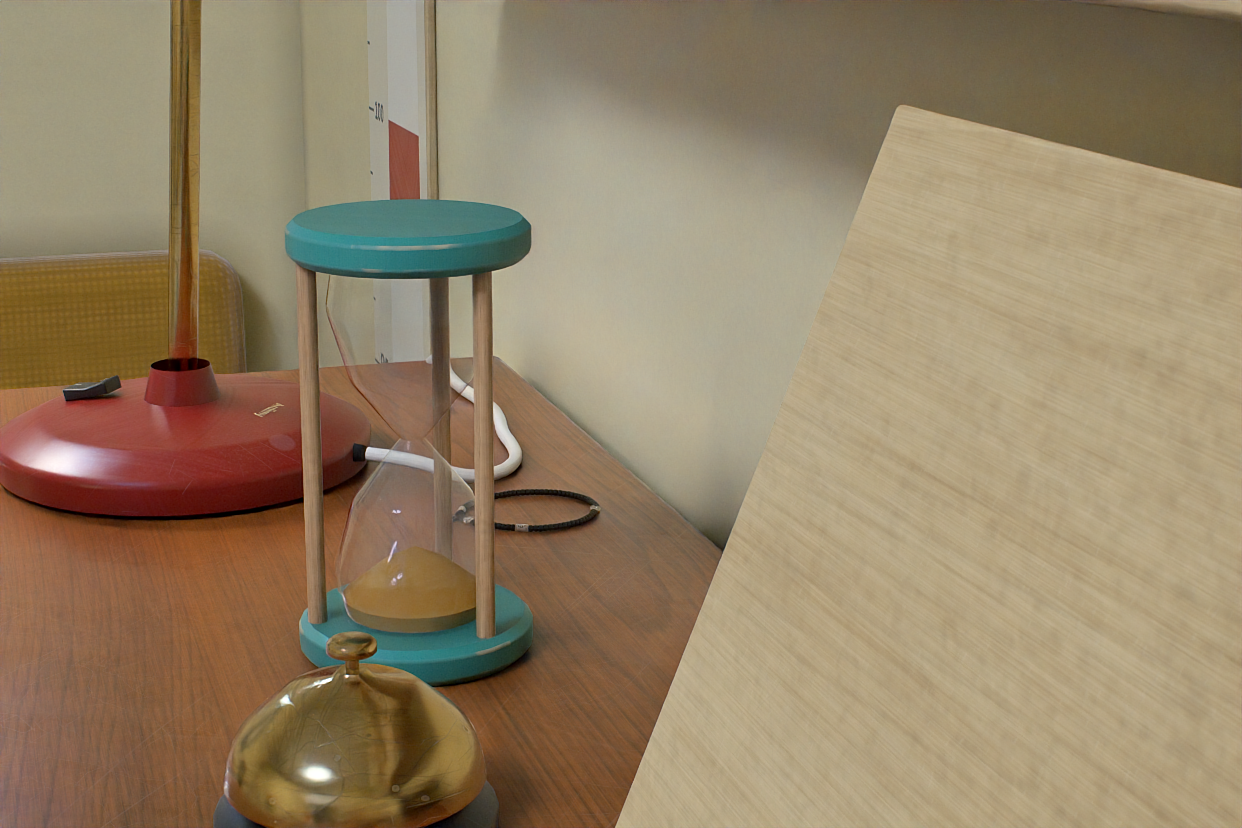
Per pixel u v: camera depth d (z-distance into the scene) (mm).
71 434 907
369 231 670
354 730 562
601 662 725
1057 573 323
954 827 329
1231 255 306
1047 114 601
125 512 875
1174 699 289
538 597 789
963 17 646
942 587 352
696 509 925
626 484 935
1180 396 308
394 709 570
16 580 803
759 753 394
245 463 888
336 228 675
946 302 379
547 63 1101
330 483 917
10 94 1802
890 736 354
